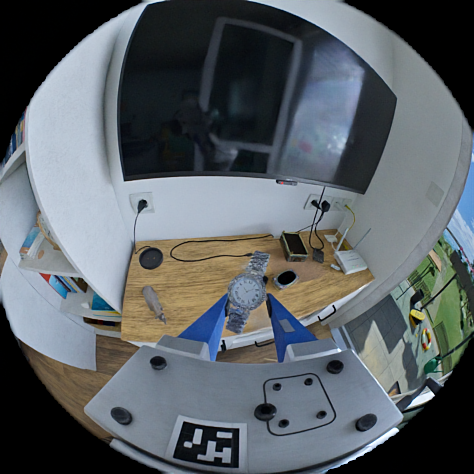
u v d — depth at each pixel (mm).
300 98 262
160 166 305
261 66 196
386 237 556
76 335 380
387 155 475
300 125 314
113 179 367
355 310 759
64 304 338
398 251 485
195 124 266
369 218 655
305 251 582
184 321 377
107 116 231
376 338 840
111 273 354
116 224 416
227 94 235
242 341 545
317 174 430
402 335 791
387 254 549
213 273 520
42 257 180
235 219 625
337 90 243
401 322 919
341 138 354
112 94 192
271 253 631
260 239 688
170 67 157
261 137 321
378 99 246
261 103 263
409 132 303
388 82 236
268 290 502
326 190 640
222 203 558
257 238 690
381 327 920
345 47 125
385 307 1095
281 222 706
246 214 622
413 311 950
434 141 184
